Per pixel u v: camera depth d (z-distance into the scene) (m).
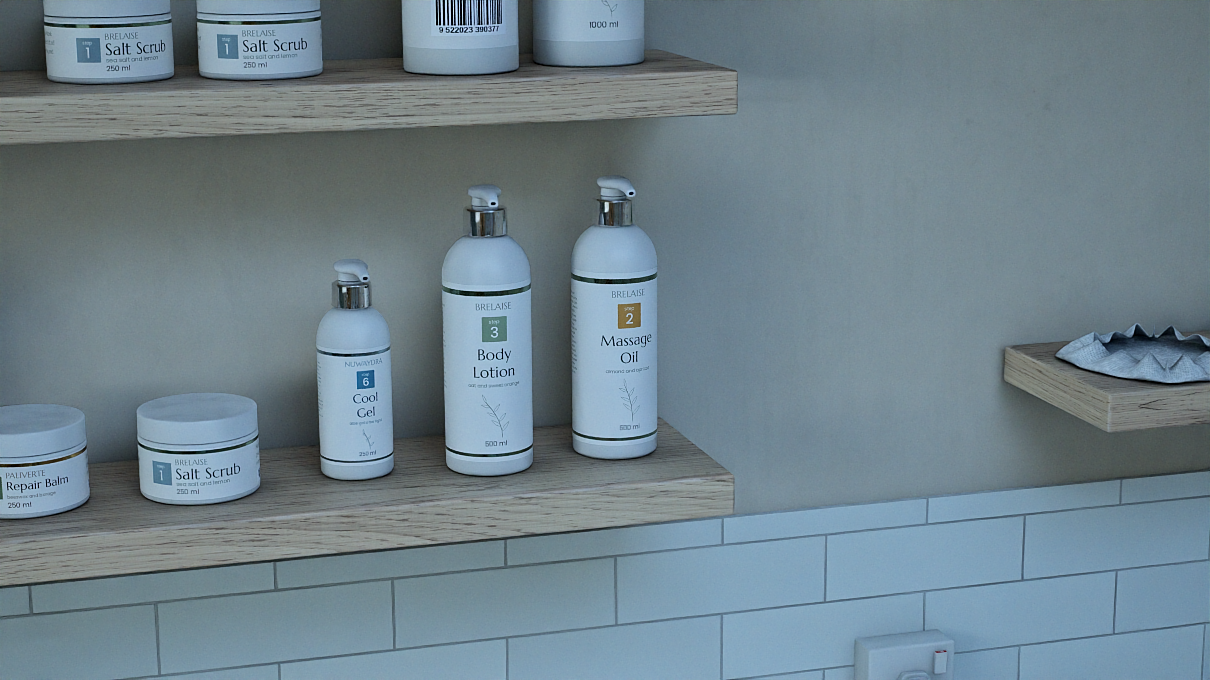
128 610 1.774
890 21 1.867
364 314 1.666
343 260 1.674
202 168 1.723
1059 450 2.006
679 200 1.846
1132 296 1.994
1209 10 1.954
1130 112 1.953
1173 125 1.968
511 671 1.884
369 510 1.614
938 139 1.904
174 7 1.691
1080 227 1.963
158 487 1.624
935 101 1.895
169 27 1.579
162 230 1.725
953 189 1.918
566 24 1.646
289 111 1.534
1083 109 1.939
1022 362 1.924
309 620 1.821
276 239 1.753
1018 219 1.943
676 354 1.875
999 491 1.988
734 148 1.850
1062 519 2.013
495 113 1.577
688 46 1.819
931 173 1.909
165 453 1.614
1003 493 1.989
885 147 1.891
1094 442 2.015
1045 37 1.913
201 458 1.613
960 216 1.926
